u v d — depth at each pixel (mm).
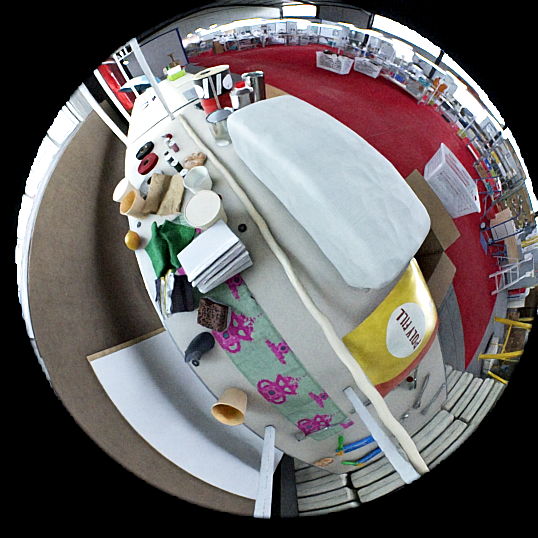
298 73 1823
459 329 1019
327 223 294
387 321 303
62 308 211
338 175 274
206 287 358
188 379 645
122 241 956
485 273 1112
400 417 318
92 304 445
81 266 445
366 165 278
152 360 553
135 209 403
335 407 359
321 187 272
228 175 468
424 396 328
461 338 989
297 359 395
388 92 1832
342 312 417
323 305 422
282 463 483
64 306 230
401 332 284
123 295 743
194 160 479
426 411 280
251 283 434
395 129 1502
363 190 268
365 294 424
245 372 389
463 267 1151
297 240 452
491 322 925
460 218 1263
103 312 506
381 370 284
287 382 382
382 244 251
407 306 303
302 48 2700
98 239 665
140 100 793
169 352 671
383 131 1473
